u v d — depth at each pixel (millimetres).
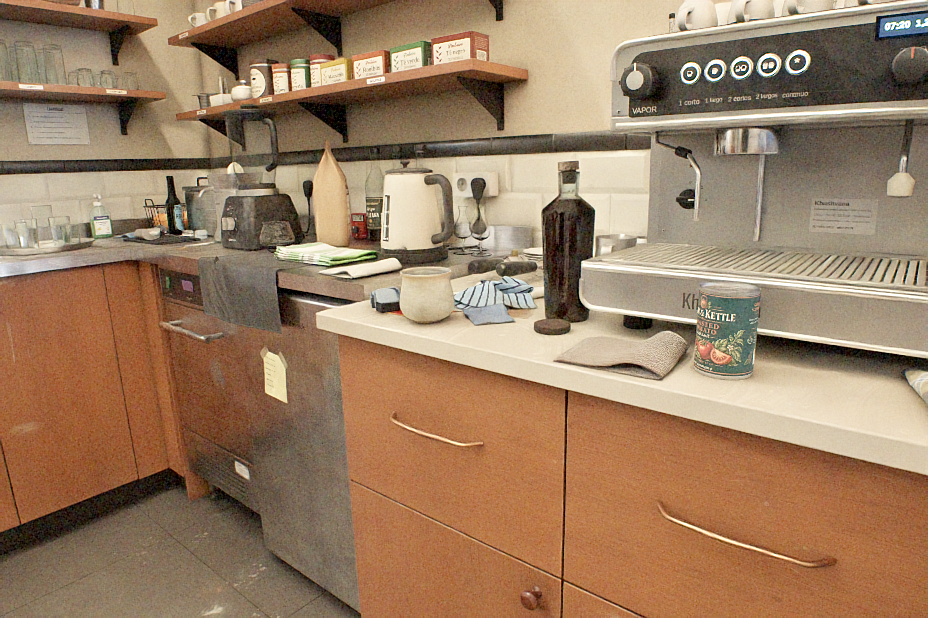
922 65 595
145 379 1955
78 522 1893
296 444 1457
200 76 2523
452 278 1340
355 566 1394
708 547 668
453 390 884
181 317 1788
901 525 537
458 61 1355
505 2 1510
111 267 1827
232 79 2378
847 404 577
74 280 1746
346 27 1899
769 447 603
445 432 913
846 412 558
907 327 607
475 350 800
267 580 1614
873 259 805
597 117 1412
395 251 1336
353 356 1025
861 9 640
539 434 795
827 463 570
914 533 531
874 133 785
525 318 945
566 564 809
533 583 856
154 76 2373
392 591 1091
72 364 1770
